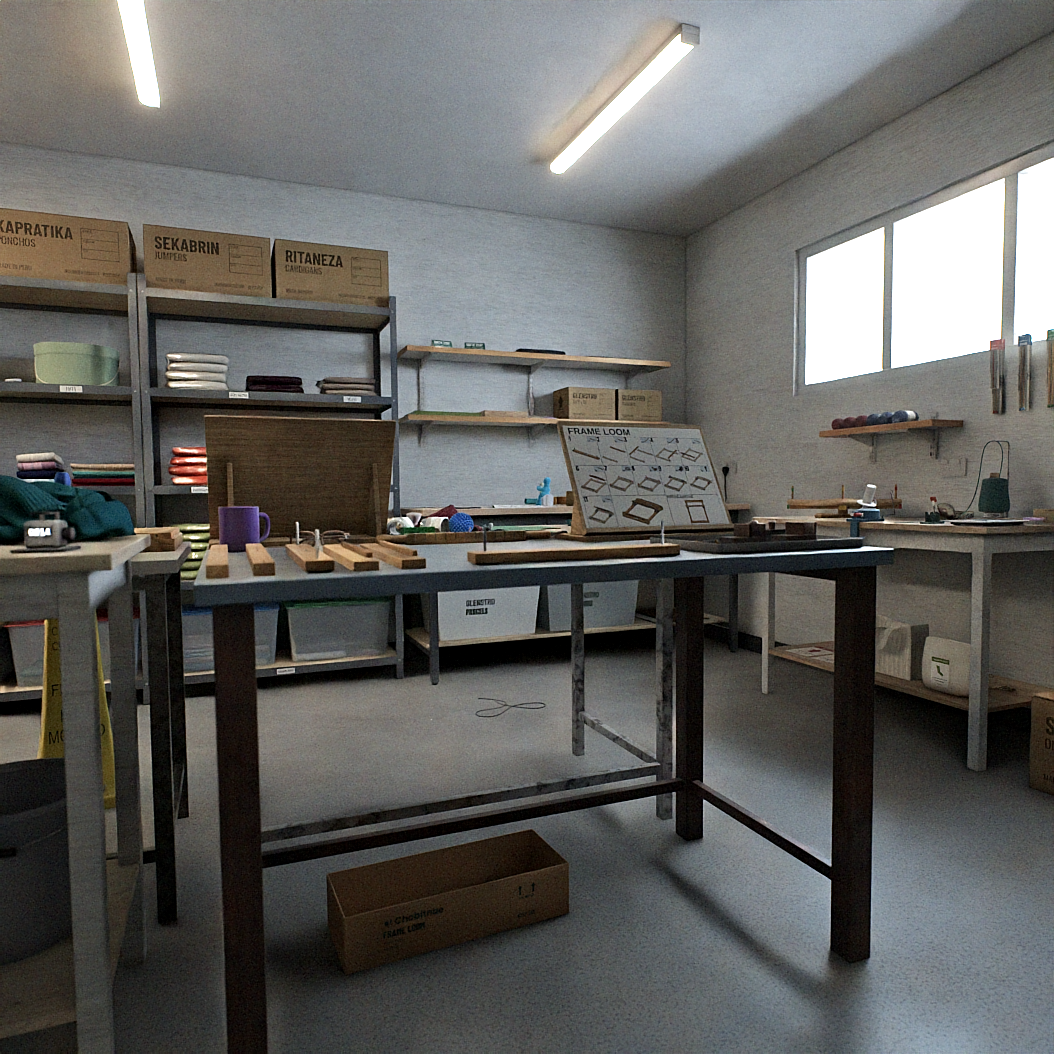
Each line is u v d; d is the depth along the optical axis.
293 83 3.117
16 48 2.855
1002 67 2.994
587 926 1.683
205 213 3.948
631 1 2.617
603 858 1.994
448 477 4.514
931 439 3.316
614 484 1.893
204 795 2.441
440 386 4.468
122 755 1.533
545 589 4.224
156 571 1.650
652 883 1.865
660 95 3.240
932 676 2.796
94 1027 1.117
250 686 1.073
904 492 3.489
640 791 2.039
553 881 1.715
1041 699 2.392
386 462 1.907
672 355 5.059
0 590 1.050
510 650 4.637
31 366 3.691
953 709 3.283
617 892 1.824
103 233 3.382
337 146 3.685
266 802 2.380
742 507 4.422
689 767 2.076
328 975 1.521
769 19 2.725
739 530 1.489
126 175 3.803
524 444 4.688
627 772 2.172
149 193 3.846
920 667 2.978
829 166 3.853
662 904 1.769
